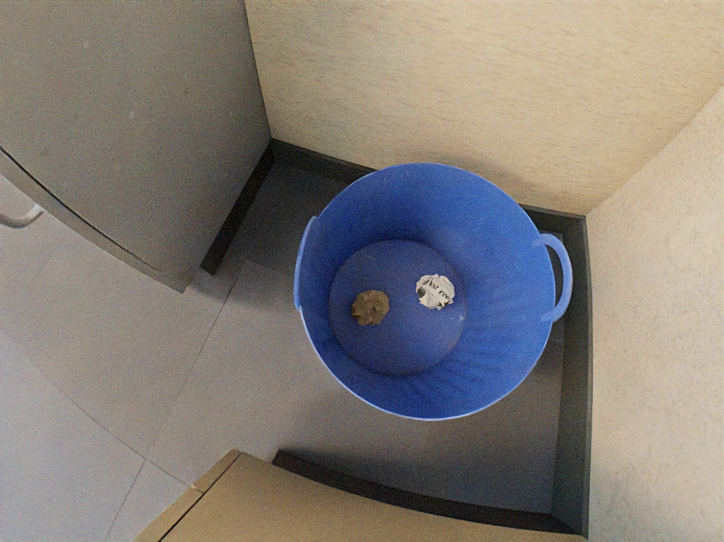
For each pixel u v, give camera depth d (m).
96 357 0.465
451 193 0.591
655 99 0.407
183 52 0.443
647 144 0.464
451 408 0.290
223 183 0.635
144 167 0.401
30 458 0.274
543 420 0.385
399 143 0.690
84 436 0.336
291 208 0.799
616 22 0.369
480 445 0.371
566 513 0.228
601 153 0.517
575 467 0.275
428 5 0.465
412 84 0.571
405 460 0.365
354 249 0.695
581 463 0.271
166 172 0.450
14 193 0.729
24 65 0.220
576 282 0.563
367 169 0.784
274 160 0.904
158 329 0.541
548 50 0.437
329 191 0.839
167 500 0.282
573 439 0.318
